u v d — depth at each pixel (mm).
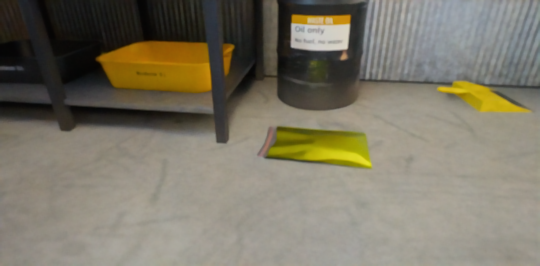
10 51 1512
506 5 1403
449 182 883
